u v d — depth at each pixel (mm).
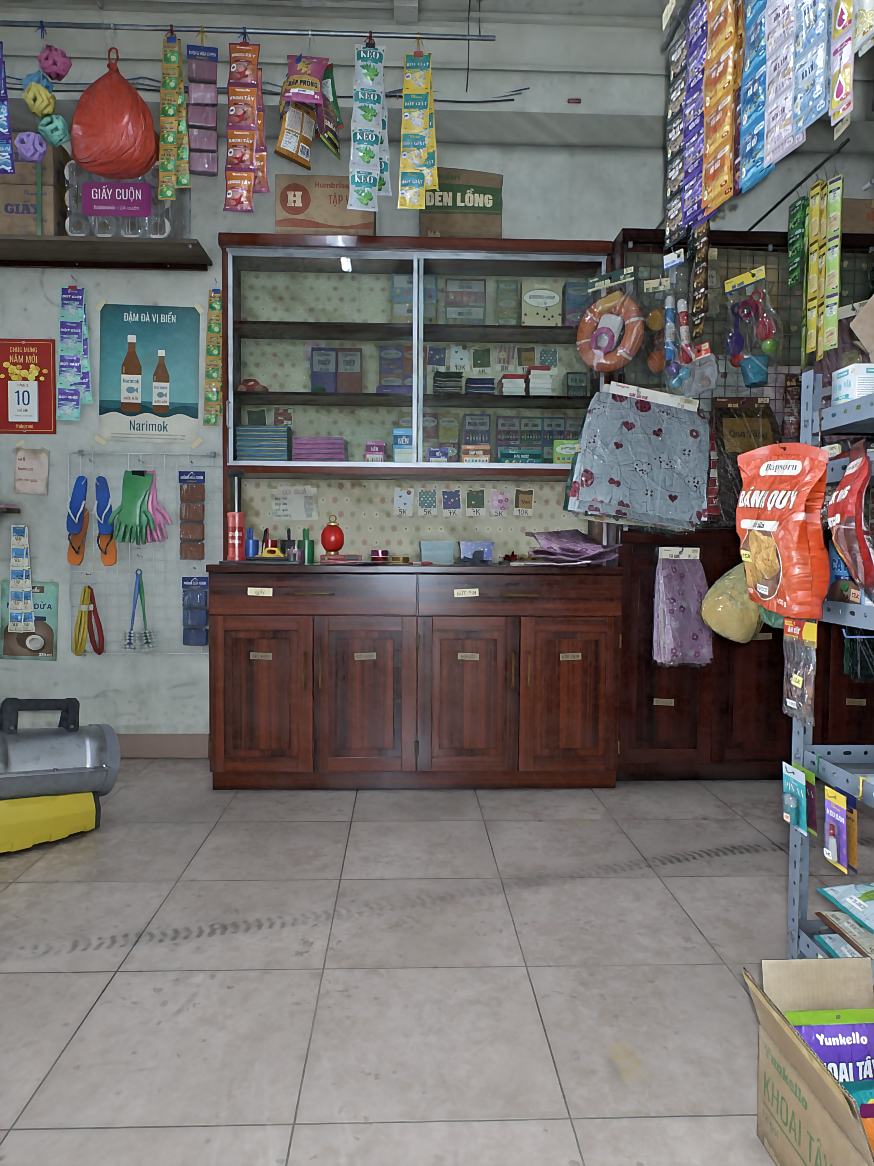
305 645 2825
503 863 2241
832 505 1246
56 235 3014
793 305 2942
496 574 2842
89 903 1974
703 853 2324
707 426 2843
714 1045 1428
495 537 3322
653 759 2994
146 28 2759
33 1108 1257
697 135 1607
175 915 1913
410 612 2834
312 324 3050
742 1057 1394
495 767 2869
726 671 2989
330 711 2845
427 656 2843
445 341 3281
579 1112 1256
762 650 2993
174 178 2795
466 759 2864
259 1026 1475
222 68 2972
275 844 2371
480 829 2508
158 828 2497
